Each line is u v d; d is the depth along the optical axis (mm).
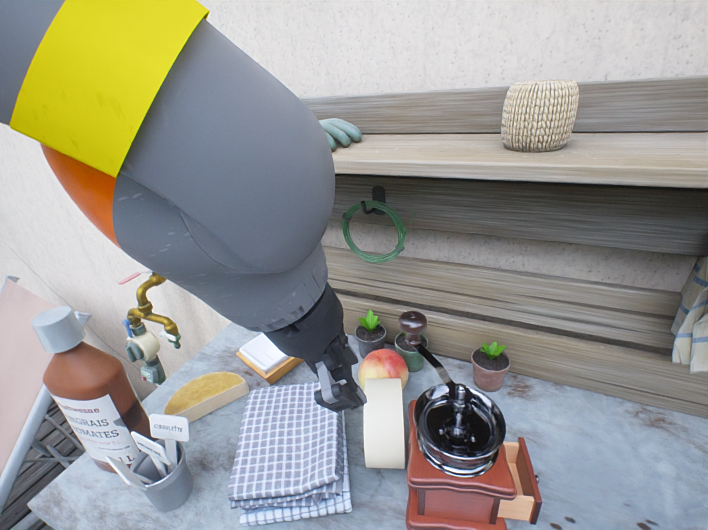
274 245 191
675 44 437
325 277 303
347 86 621
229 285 235
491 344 635
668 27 433
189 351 1259
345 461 495
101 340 1525
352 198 618
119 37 123
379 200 594
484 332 630
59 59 116
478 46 519
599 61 472
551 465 498
